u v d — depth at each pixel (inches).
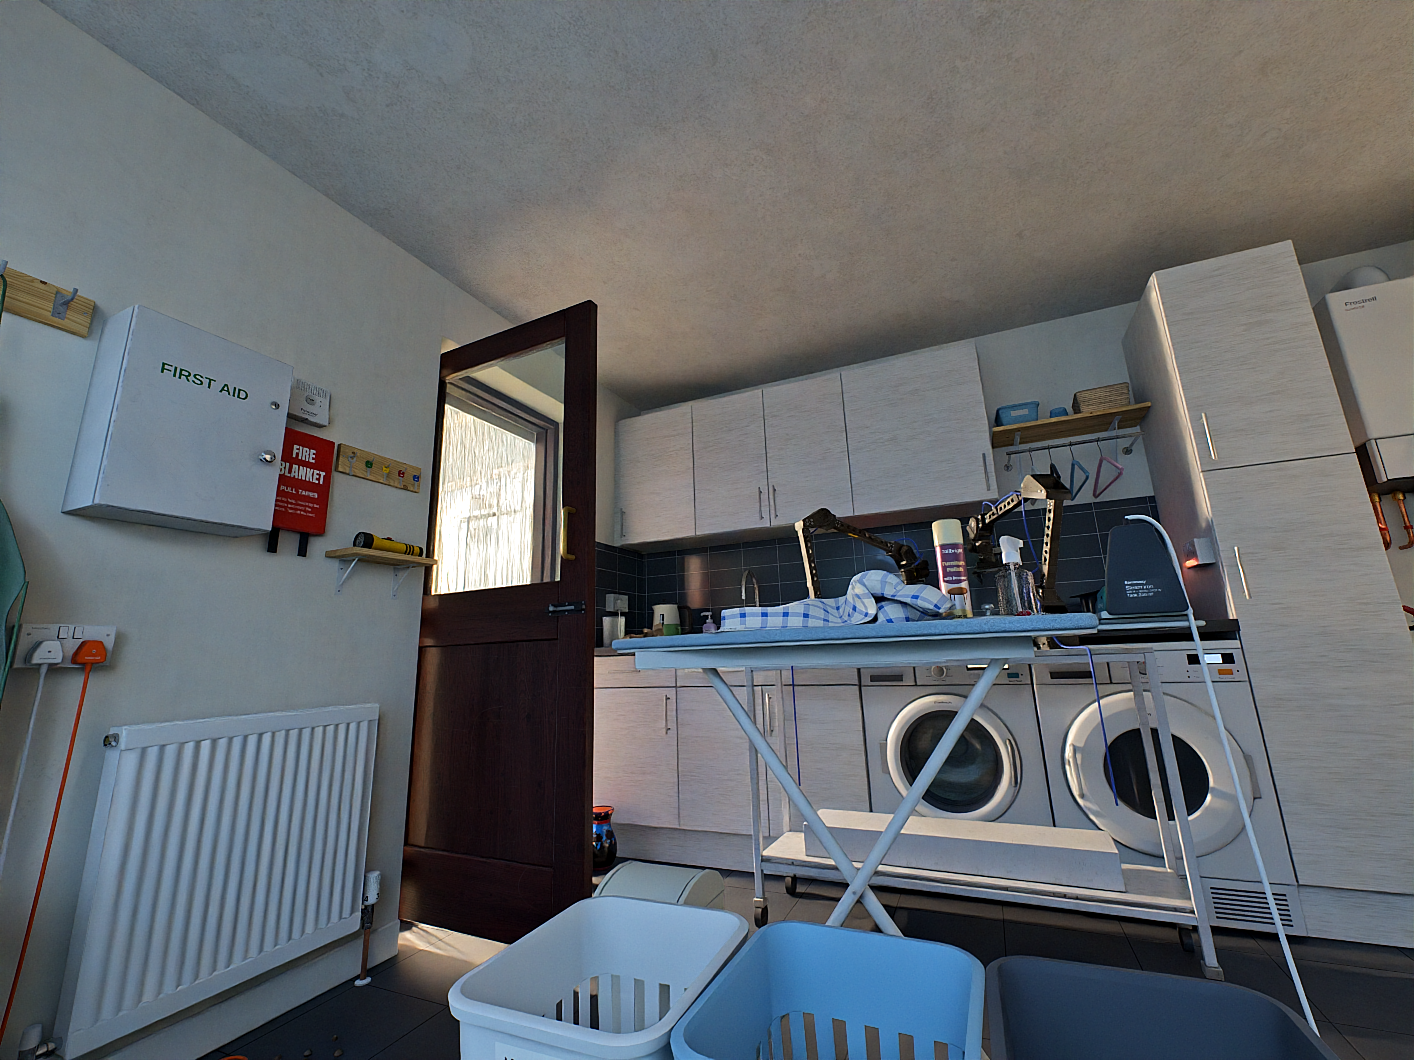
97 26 58.40
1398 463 83.55
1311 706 73.99
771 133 73.13
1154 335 93.92
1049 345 116.87
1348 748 71.92
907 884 72.40
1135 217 89.90
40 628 49.59
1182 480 90.62
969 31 61.85
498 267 96.06
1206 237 94.96
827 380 120.23
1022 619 38.60
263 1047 57.76
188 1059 55.65
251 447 62.13
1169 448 94.26
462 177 78.06
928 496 107.73
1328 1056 24.85
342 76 64.19
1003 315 115.32
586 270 97.58
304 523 70.60
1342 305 89.59
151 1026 54.04
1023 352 118.59
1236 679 77.06
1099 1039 31.41
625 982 42.19
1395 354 85.99
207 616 61.96
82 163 57.37
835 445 116.83
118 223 59.33
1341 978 62.83
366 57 62.29
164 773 54.37
